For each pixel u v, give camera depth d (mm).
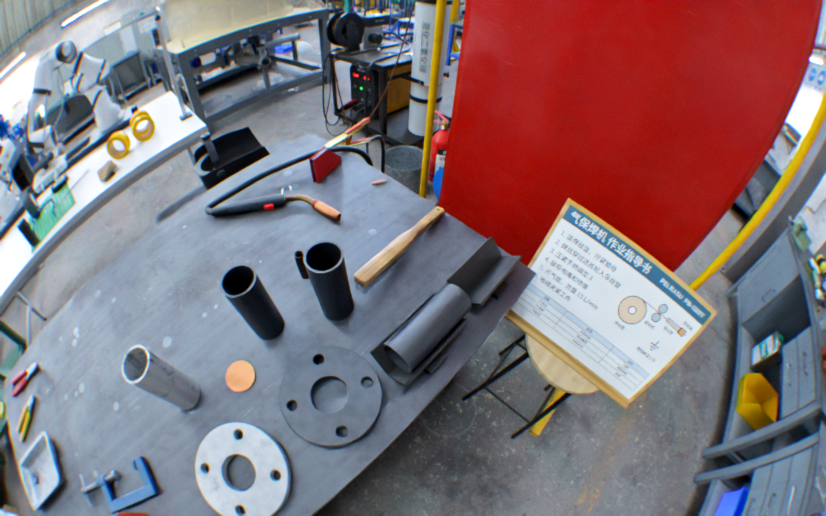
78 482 249
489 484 978
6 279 472
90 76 754
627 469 960
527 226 903
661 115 445
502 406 1178
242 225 673
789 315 850
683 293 484
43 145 573
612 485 924
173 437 376
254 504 324
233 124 2522
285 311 548
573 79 543
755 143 301
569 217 612
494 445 1077
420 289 593
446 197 1094
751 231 381
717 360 1252
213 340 498
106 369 419
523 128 716
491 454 1054
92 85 823
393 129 2225
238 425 396
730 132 340
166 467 340
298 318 541
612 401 1170
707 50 285
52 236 621
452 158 961
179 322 511
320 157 730
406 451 1059
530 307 722
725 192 409
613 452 1019
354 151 876
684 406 1109
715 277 1668
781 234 1104
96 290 526
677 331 505
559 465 1010
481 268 600
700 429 1011
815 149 607
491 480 988
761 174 1771
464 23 626
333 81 2116
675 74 369
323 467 390
